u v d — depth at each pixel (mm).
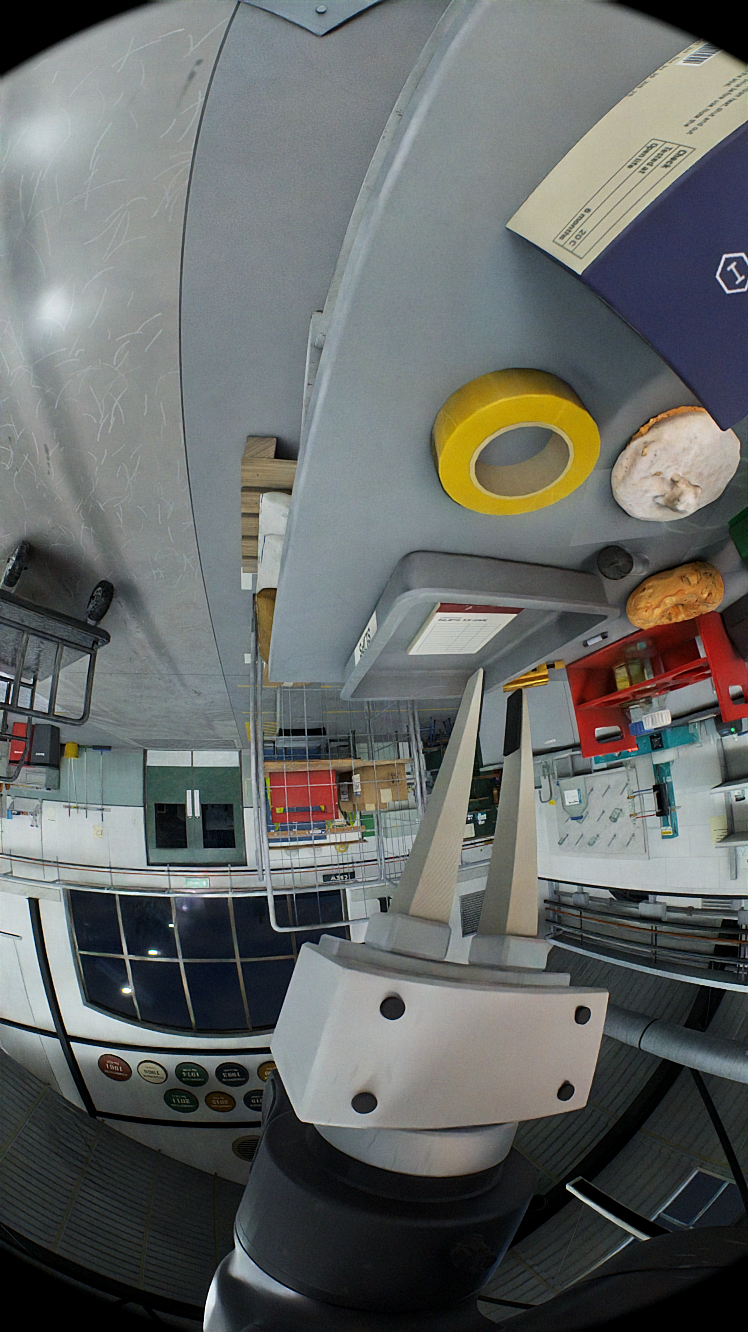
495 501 160
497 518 201
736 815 1676
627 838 2471
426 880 111
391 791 1607
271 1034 5395
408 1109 54
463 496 157
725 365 57
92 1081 3531
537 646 342
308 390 544
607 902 2655
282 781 1623
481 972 97
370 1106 52
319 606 282
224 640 2410
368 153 312
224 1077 4622
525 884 121
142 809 6319
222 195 355
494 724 3277
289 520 205
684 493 133
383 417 135
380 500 182
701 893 1783
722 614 355
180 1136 3533
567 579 246
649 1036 2838
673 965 1872
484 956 109
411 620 308
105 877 5606
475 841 8096
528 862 127
